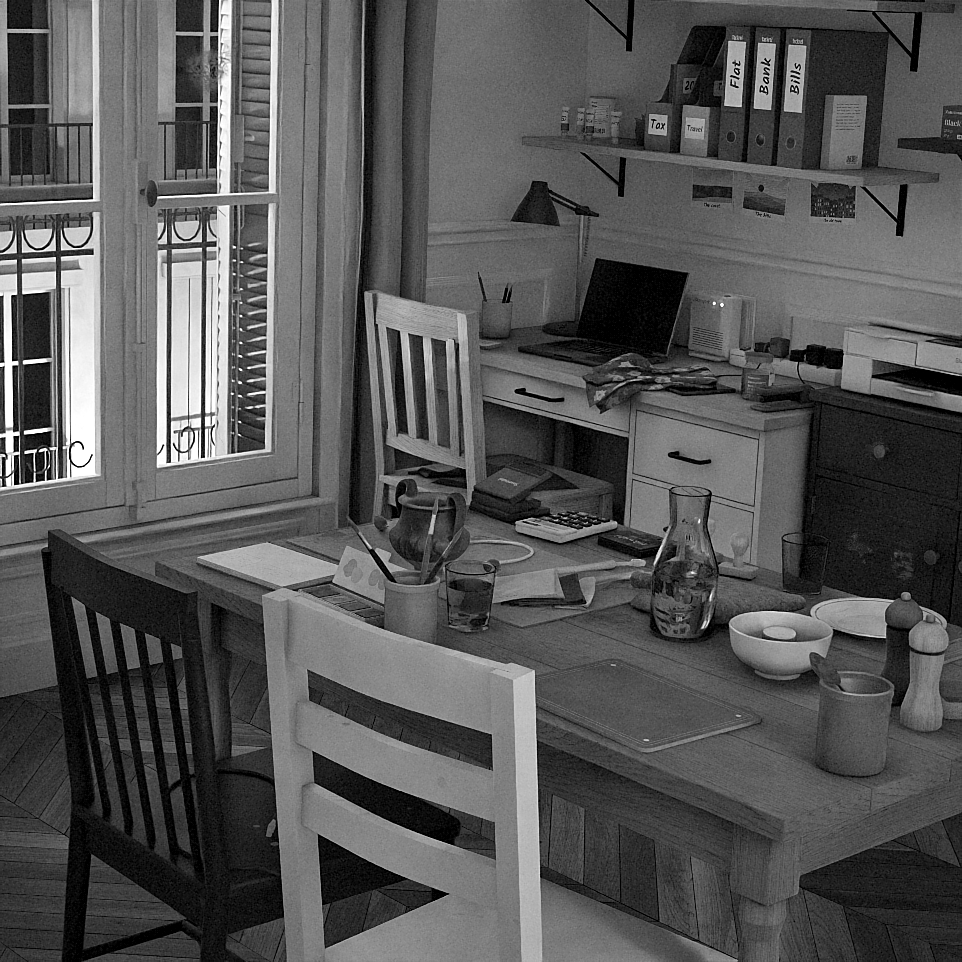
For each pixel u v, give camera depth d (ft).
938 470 14.648
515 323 18.775
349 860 9.667
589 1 17.877
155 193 15.742
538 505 11.990
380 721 15.701
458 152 17.934
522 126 18.372
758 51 16.042
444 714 7.486
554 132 18.646
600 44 18.587
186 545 16.811
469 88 17.871
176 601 8.909
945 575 14.720
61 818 13.679
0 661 15.823
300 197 17.027
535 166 18.574
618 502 19.112
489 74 17.991
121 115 15.744
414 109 16.967
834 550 15.432
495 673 7.264
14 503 15.805
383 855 7.926
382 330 16.621
